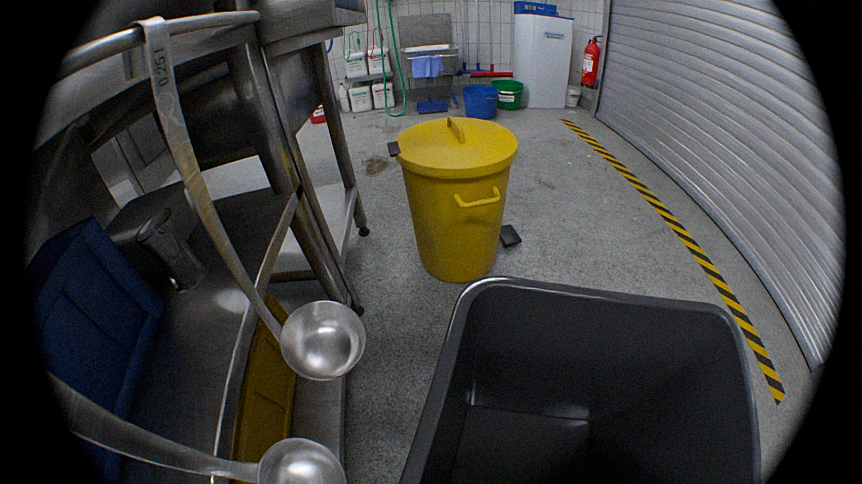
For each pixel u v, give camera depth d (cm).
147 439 6.6
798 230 48.8
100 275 15.8
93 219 14.9
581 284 88.0
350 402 65.4
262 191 45.3
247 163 184.2
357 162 160.9
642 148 156.0
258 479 15.0
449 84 243.9
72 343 10.0
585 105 223.1
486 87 201.3
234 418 19.4
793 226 51.6
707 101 91.1
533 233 107.7
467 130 72.4
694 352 27.4
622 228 106.2
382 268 99.8
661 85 122.3
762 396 39.9
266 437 35.5
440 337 79.1
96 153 120.8
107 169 135.2
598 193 125.2
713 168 99.2
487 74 222.5
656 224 106.4
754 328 58.6
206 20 11.6
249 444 30.5
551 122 194.6
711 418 19.2
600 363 36.8
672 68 108.2
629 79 150.4
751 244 78.7
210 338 23.8
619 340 31.9
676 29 92.0
